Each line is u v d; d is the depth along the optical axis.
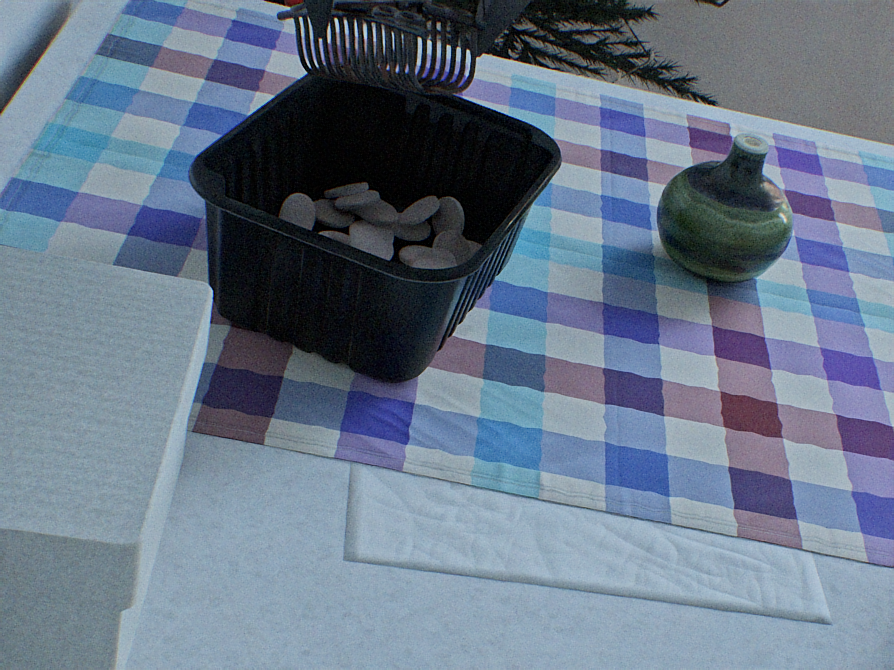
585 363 0.776
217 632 0.574
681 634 0.632
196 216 0.803
